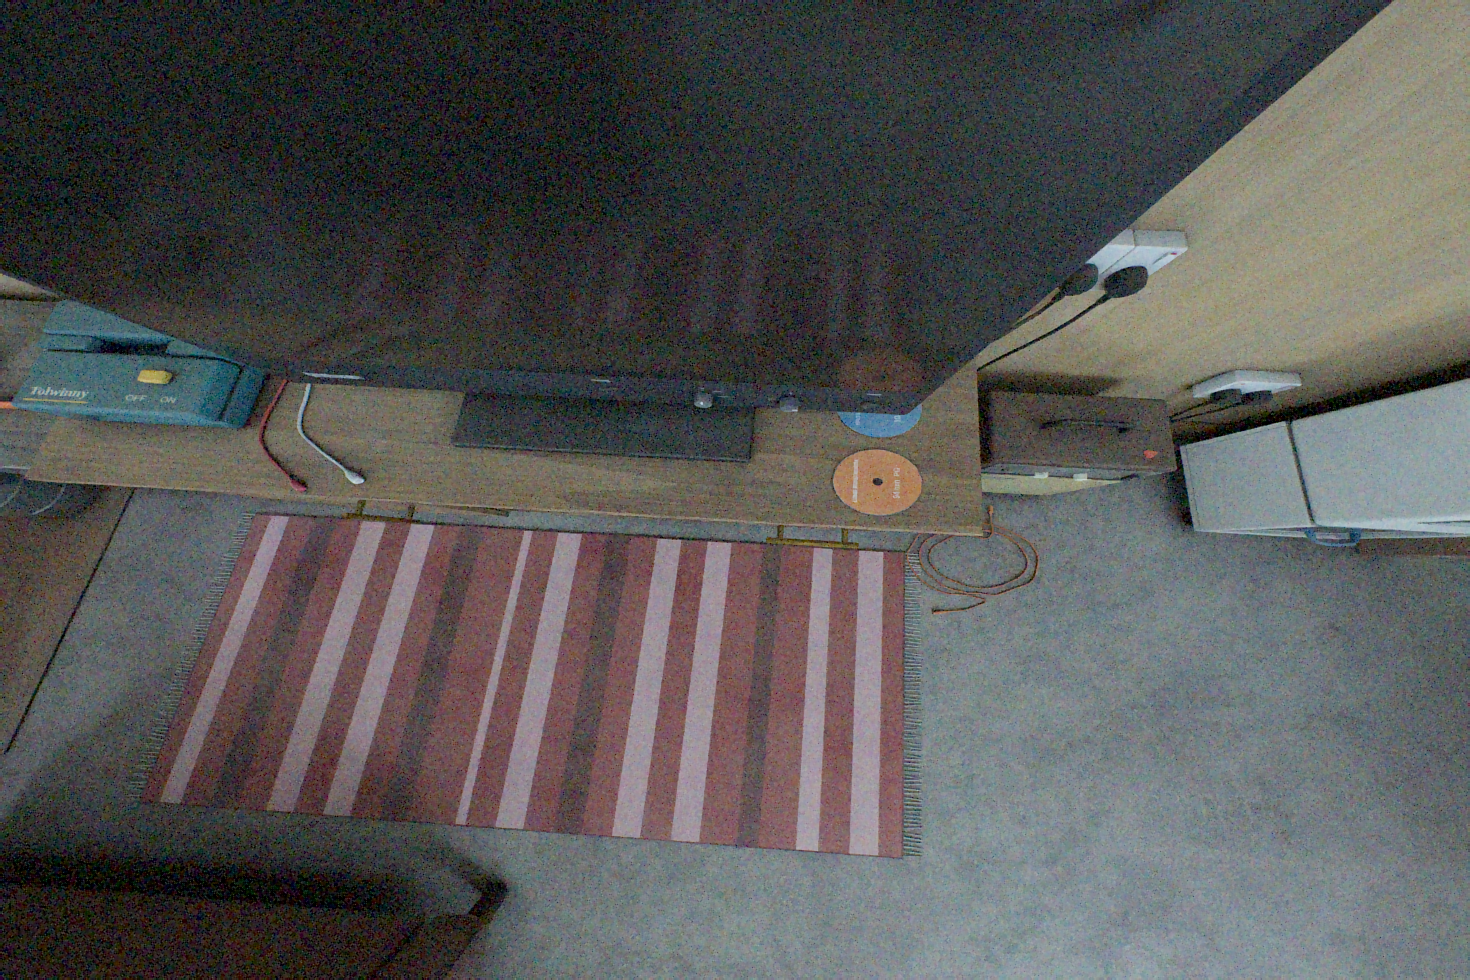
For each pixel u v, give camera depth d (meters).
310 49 0.148
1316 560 0.997
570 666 0.941
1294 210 0.415
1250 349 0.669
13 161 0.203
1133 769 0.889
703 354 0.362
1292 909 0.826
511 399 0.536
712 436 0.521
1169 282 0.528
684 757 0.894
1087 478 0.811
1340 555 1.000
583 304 0.296
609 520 1.031
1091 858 0.849
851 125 0.163
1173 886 0.837
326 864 0.854
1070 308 0.592
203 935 0.680
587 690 0.929
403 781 0.886
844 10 0.128
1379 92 0.312
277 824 0.872
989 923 0.823
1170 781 0.883
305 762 0.896
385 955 0.667
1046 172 0.177
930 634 0.960
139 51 0.152
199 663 0.947
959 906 0.830
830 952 0.813
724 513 0.511
